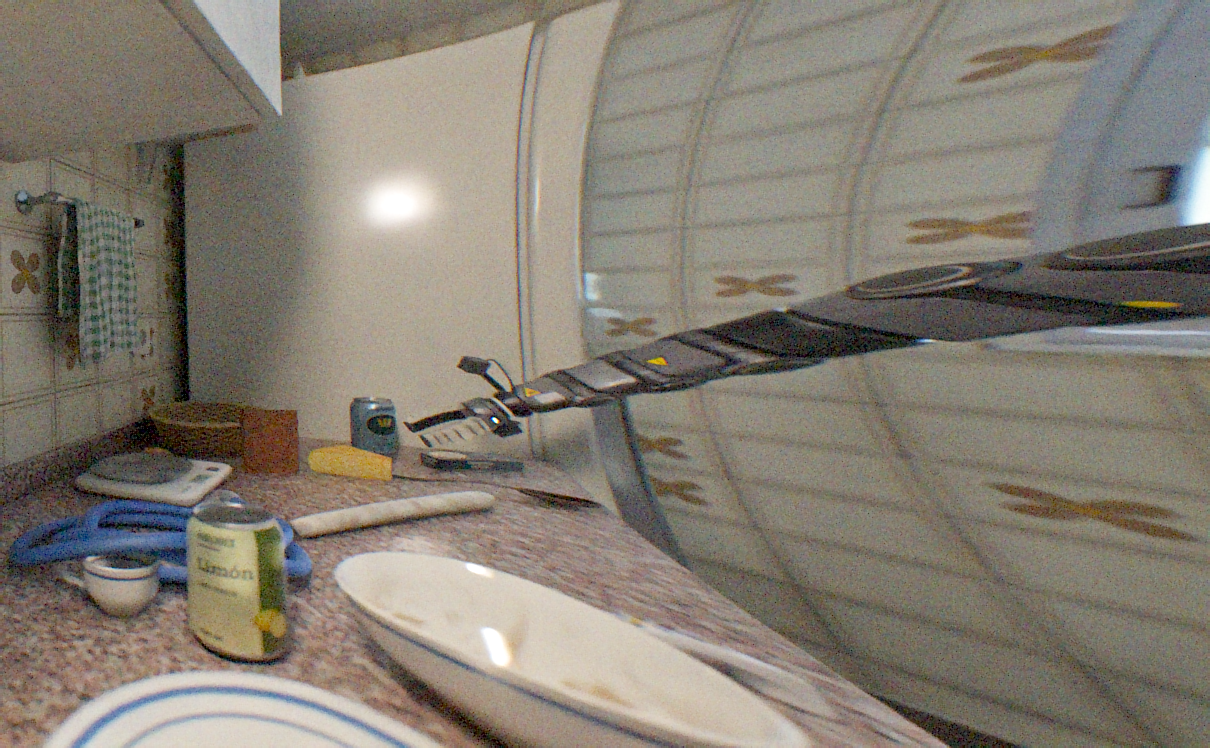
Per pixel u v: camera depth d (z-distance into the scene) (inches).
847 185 77.84
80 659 17.06
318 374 47.84
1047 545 75.90
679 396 80.78
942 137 76.88
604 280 83.04
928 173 76.81
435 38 92.52
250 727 13.45
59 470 35.60
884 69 78.27
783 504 79.19
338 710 13.91
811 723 19.09
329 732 13.50
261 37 23.51
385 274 45.60
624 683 16.55
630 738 13.83
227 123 27.19
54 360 37.17
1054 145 76.42
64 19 17.46
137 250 48.55
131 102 24.32
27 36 18.49
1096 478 75.04
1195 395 73.98
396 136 45.38
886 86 78.07
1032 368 75.28
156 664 16.82
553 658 17.24
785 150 79.13
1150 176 75.56
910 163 77.10
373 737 13.49
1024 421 75.48
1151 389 74.30
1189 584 74.84
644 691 16.34
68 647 17.66
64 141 29.55
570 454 40.61
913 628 78.29
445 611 18.30
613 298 82.69
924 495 76.96
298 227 48.73
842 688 20.86
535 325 41.32
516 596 17.86
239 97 23.94
